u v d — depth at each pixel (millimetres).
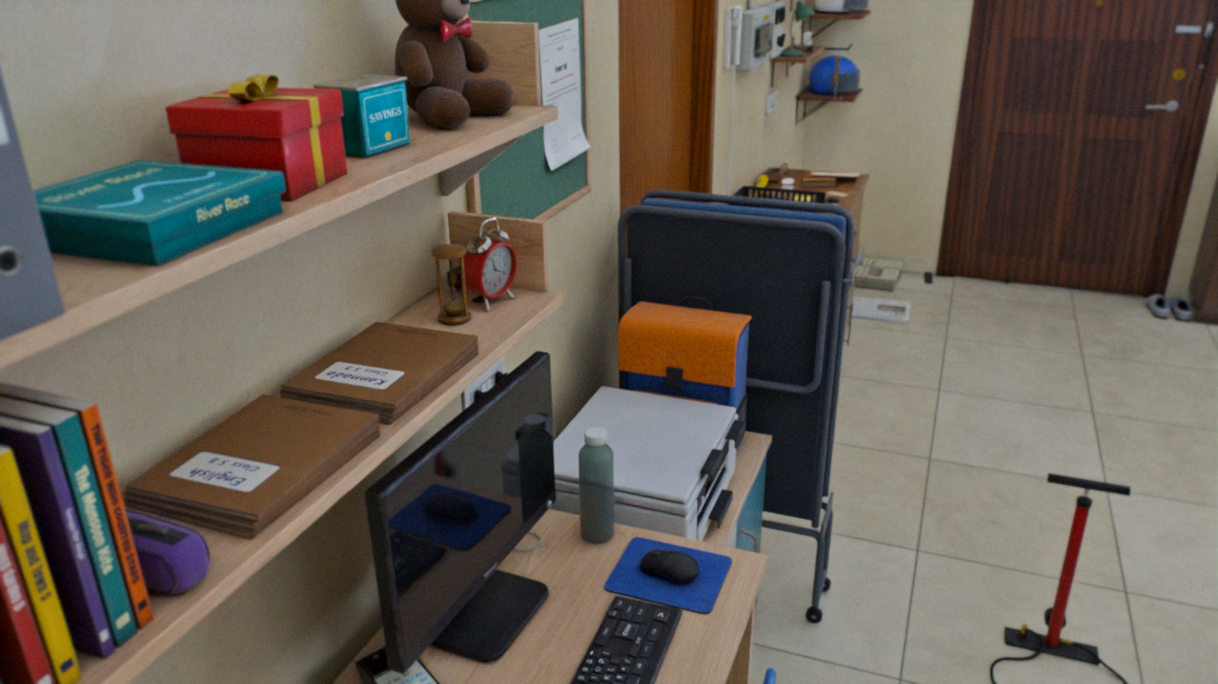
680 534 1894
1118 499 3270
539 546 1813
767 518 3185
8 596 752
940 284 5214
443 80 1409
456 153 1272
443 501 1410
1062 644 2602
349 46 1394
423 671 1474
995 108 4909
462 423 1437
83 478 804
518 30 1519
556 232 2208
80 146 995
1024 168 4967
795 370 2417
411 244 1627
